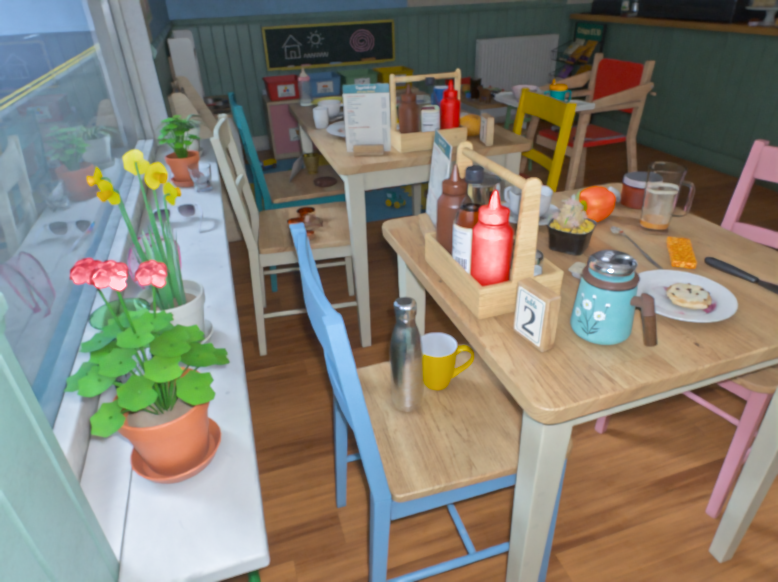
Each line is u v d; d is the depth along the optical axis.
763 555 1.286
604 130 2.592
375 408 1.132
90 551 0.579
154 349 0.679
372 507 0.949
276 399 1.829
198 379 0.711
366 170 1.673
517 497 0.900
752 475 1.128
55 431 0.792
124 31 2.116
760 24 3.319
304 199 2.311
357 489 1.493
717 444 1.590
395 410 1.125
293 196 2.280
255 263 1.851
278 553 1.333
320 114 2.053
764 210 3.099
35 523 0.470
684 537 1.334
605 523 1.375
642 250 1.071
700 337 0.824
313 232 1.911
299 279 2.566
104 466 0.794
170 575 0.643
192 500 0.736
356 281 1.910
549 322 0.778
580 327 0.817
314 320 0.849
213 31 4.066
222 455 0.805
